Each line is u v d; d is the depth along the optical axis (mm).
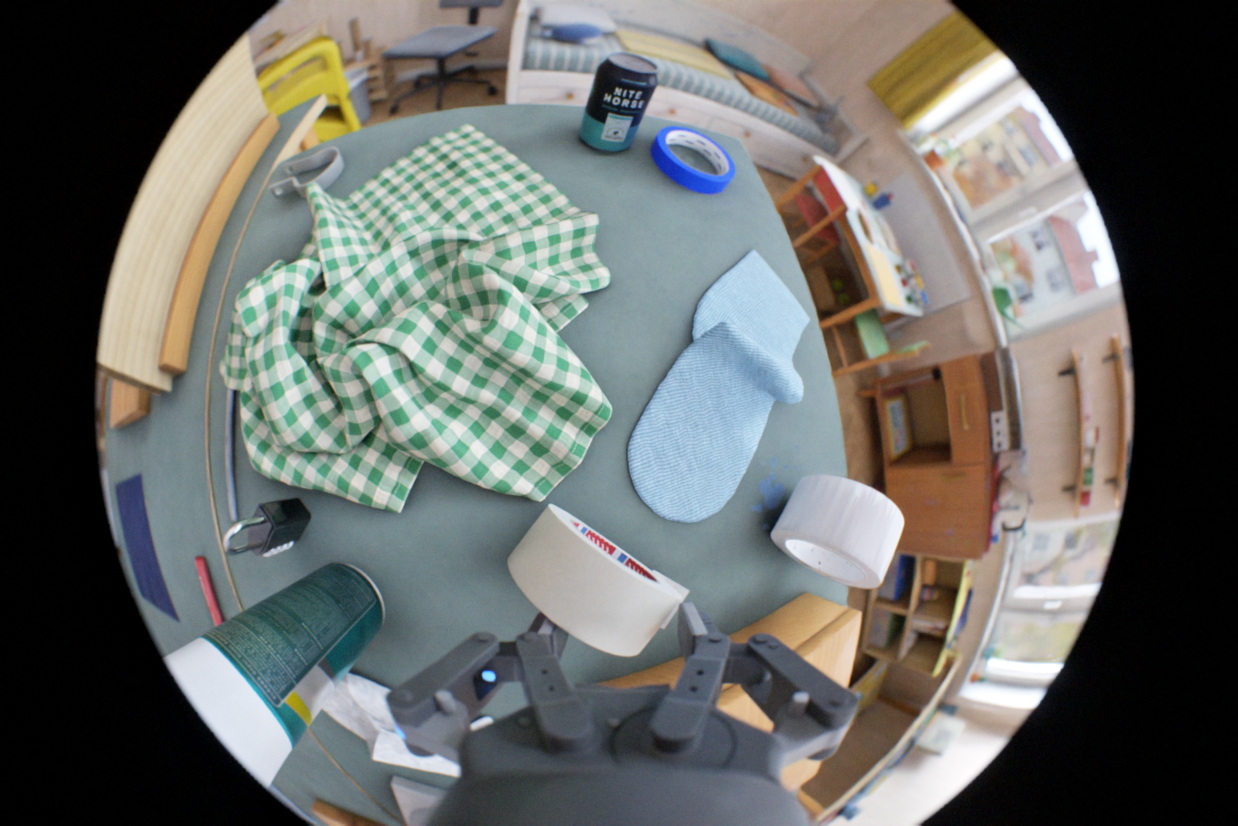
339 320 150
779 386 234
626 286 244
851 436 1337
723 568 230
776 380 230
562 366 196
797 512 202
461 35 654
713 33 987
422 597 167
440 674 66
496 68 1153
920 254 1016
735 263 282
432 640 162
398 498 167
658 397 233
